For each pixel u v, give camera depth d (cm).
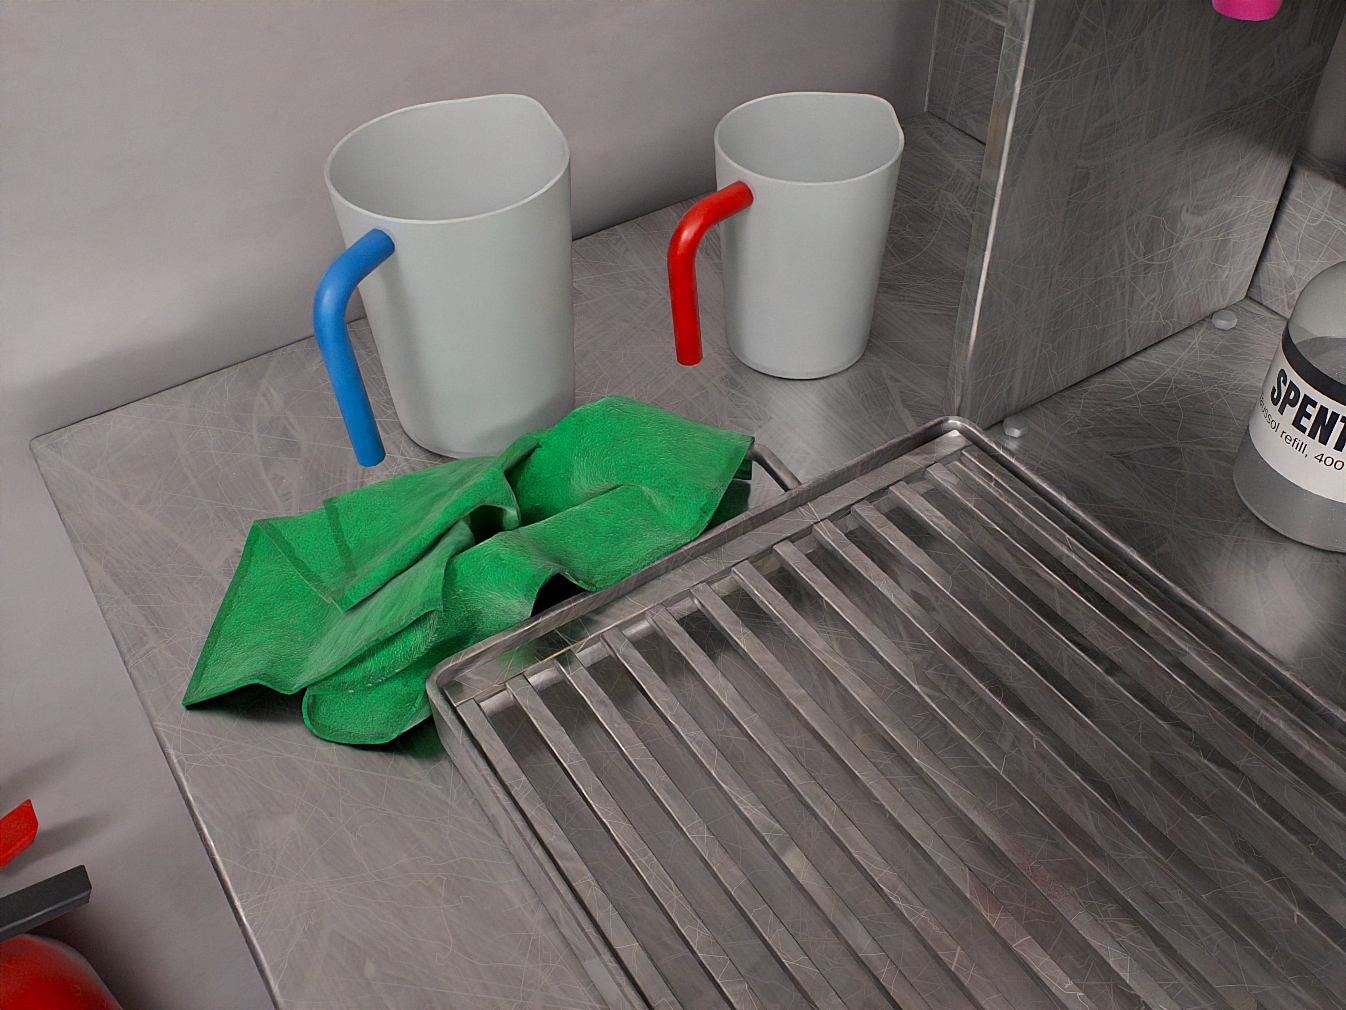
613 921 39.9
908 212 75.3
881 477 54.3
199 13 57.0
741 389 63.7
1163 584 49.4
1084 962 41.6
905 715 48.8
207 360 67.5
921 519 52.7
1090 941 39.2
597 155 74.0
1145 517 56.7
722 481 52.3
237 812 46.7
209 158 61.1
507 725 48.9
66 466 60.5
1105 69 50.0
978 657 50.8
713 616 49.0
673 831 45.4
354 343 67.1
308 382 64.8
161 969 95.5
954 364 57.7
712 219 55.9
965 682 49.9
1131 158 54.6
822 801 42.9
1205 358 64.8
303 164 64.0
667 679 50.3
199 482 59.5
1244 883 43.5
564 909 40.3
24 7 52.9
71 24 54.3
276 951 42.7
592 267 71.8
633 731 45.1
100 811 82.4
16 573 68.5
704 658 47.4
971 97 80.0
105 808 82.5
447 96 66.3
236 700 50.3
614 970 38.3
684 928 39.7
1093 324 60.9
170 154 60.0
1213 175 59.1
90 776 80.1
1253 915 42.7
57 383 63.5
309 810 46.7
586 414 53.8
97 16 54.7
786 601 49.4
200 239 63.3
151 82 57.6
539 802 43.1
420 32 63.4
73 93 56.0
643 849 41.7
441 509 53.4
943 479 54.1
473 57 65.8
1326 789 42.9
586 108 71.6
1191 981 41.1
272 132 62.1
